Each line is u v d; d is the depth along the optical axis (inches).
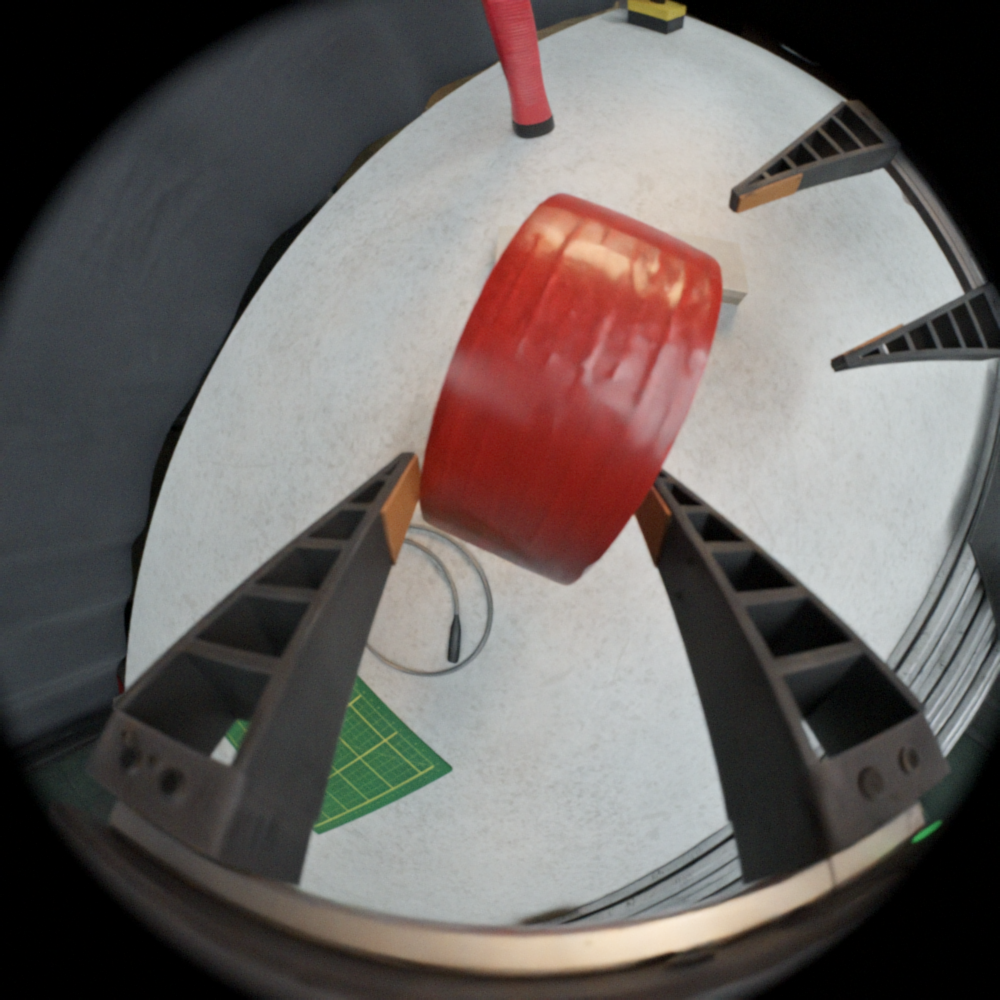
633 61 9.15
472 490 3.65
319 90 7.61
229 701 2.01
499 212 11.18
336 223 12.38
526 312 2.83
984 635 6.46
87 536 11.77
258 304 13.26
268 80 5.66
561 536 3.67
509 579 11.88
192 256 9.76
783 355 9.76
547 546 3.86
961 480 7.97
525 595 11.82
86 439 10.06
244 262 12.38
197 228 9.10
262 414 13.36
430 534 12.26
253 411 13.45
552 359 2.89
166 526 15.11
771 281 9.57
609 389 2.88
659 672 11.16
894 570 9.15
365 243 12.17
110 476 12.42
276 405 13.20
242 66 4.36
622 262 2.80
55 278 4.63
